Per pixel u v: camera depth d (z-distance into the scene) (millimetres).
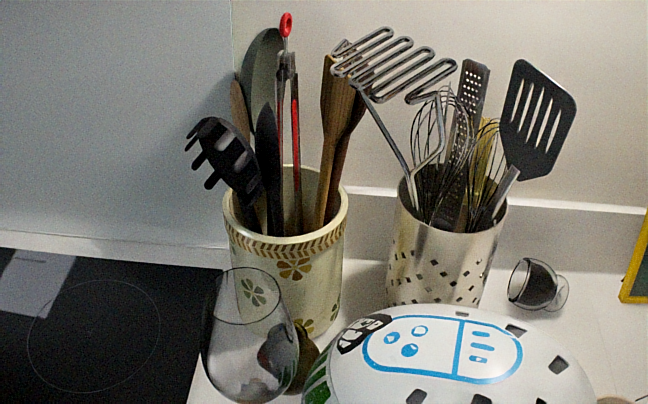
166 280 719
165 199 726
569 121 433
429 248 560
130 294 697
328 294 626
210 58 593
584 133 620
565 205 683
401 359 421
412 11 550
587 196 678
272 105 619
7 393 562
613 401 512
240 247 570
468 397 381
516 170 512
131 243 778
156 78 613
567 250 723
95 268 730
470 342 416
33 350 616
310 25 570
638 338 651
